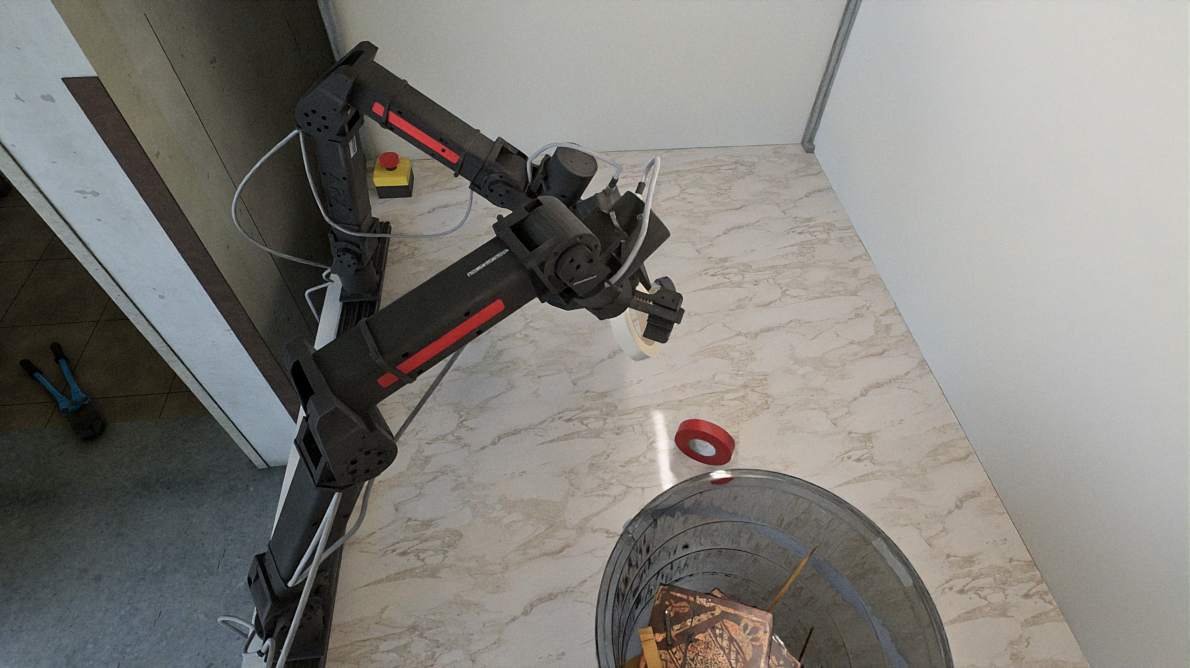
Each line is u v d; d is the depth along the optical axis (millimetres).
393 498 899
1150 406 679
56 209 1078
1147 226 669
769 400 1017
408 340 504
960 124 949
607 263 601
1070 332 775
